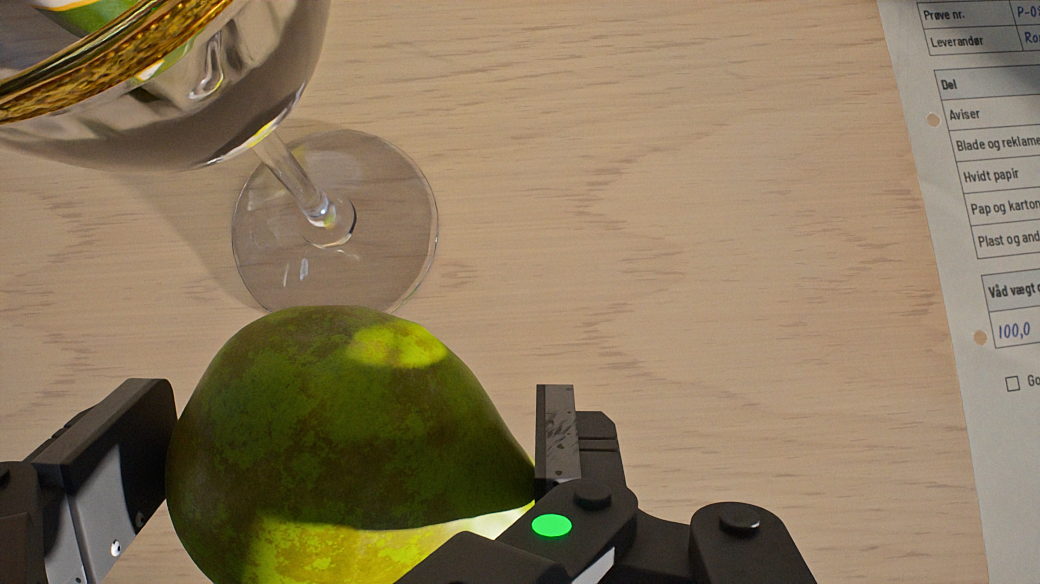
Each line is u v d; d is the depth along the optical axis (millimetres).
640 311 273
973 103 289
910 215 281
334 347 134
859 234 279
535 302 273
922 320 274
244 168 279
